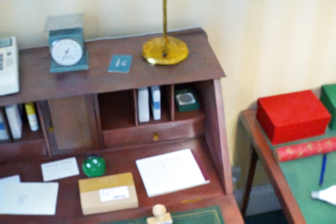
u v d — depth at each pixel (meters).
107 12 1.350
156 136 1.373
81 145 1.359
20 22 1.308
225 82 1.613
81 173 1.331
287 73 1.641
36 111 1.412
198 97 1.458
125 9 1.356
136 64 1.259
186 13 1.405
